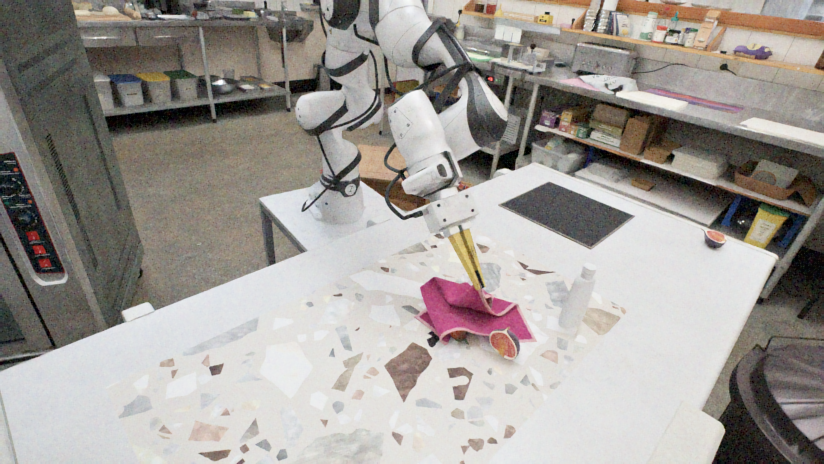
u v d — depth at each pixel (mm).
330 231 1302
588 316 852
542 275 958
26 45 1199
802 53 2479
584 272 759
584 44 3069
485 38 3766
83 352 670
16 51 1146
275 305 799
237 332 733
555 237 1110
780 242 2435
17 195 1186
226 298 804
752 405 981
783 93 2560
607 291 931
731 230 2562
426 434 603
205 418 594
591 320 843
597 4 3037
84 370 643
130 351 680
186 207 2783
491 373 707
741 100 2709
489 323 800
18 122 1112
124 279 1809
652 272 1011
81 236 1422
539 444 607
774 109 2611
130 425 575
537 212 1213
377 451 576
